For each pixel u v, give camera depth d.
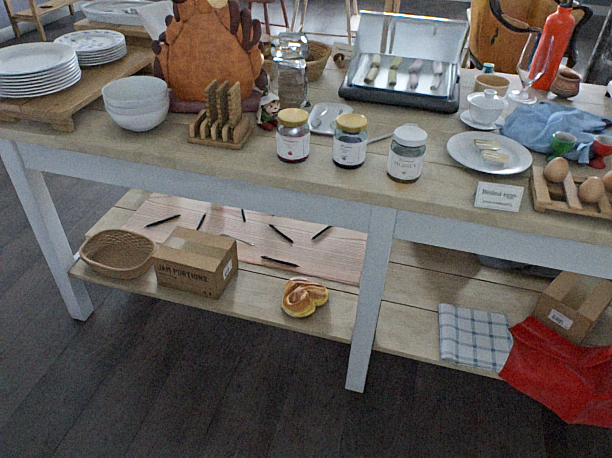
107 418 1.383
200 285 1.419
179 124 1.172
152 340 1.605
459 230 1.017
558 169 0.934
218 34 1.122
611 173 0.925
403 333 1.356
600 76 2.056
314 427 1.379
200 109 1.212
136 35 1.414
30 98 1.126
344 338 1.338
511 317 1.412
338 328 1.365
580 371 1.266
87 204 2.196
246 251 1.610
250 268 1.549
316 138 1.133
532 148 1.100
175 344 1.595
